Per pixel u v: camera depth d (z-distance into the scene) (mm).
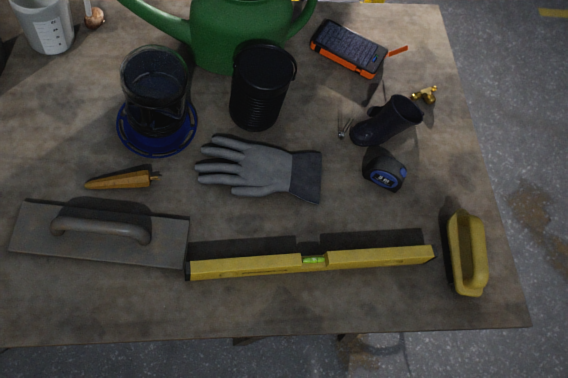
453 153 1096
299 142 1067
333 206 1009
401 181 991
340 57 1152
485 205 1047
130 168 999
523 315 952
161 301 892
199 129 1055
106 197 967
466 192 1056
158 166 1007
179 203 977
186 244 930
